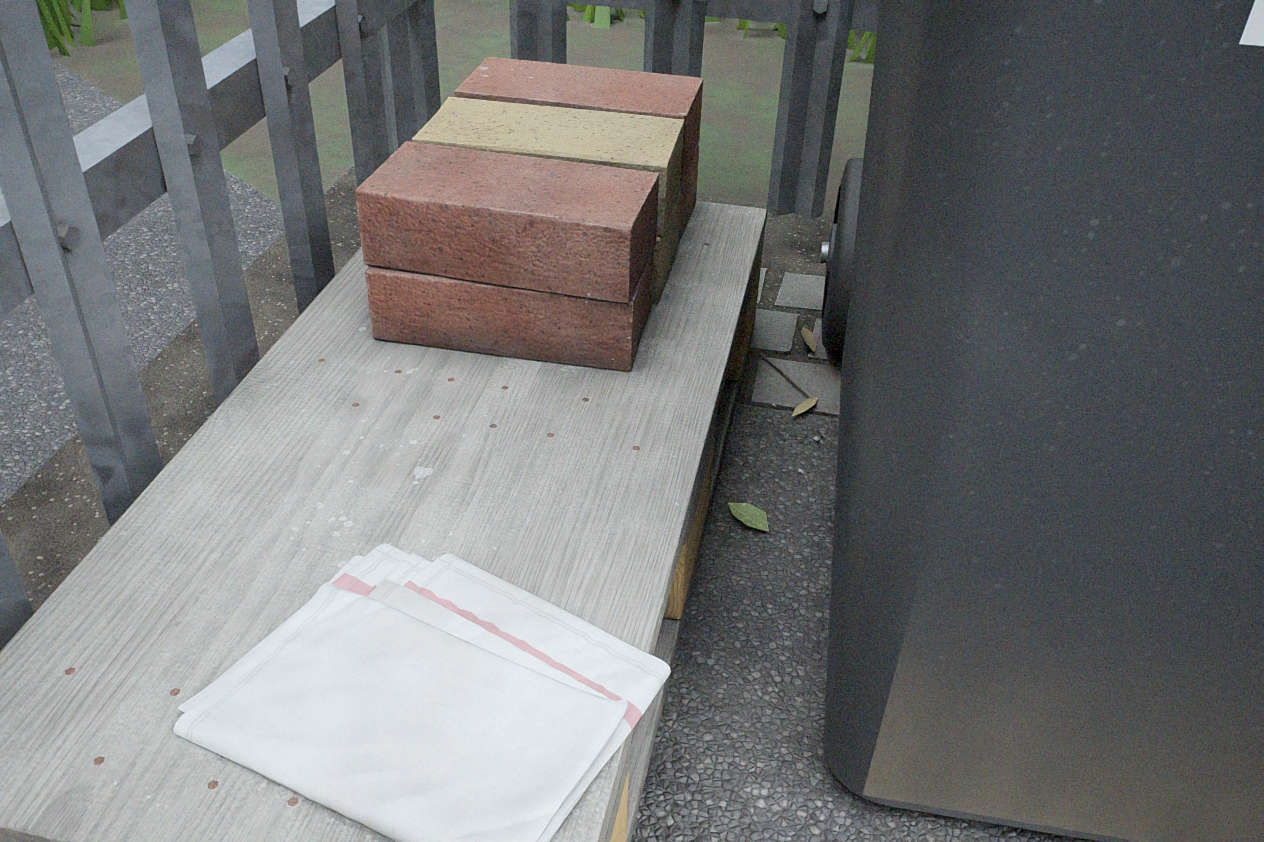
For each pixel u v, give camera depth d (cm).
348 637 64.6
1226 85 41.6
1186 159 43.5
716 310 97.5
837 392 113.6
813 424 109.4
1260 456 51.2
